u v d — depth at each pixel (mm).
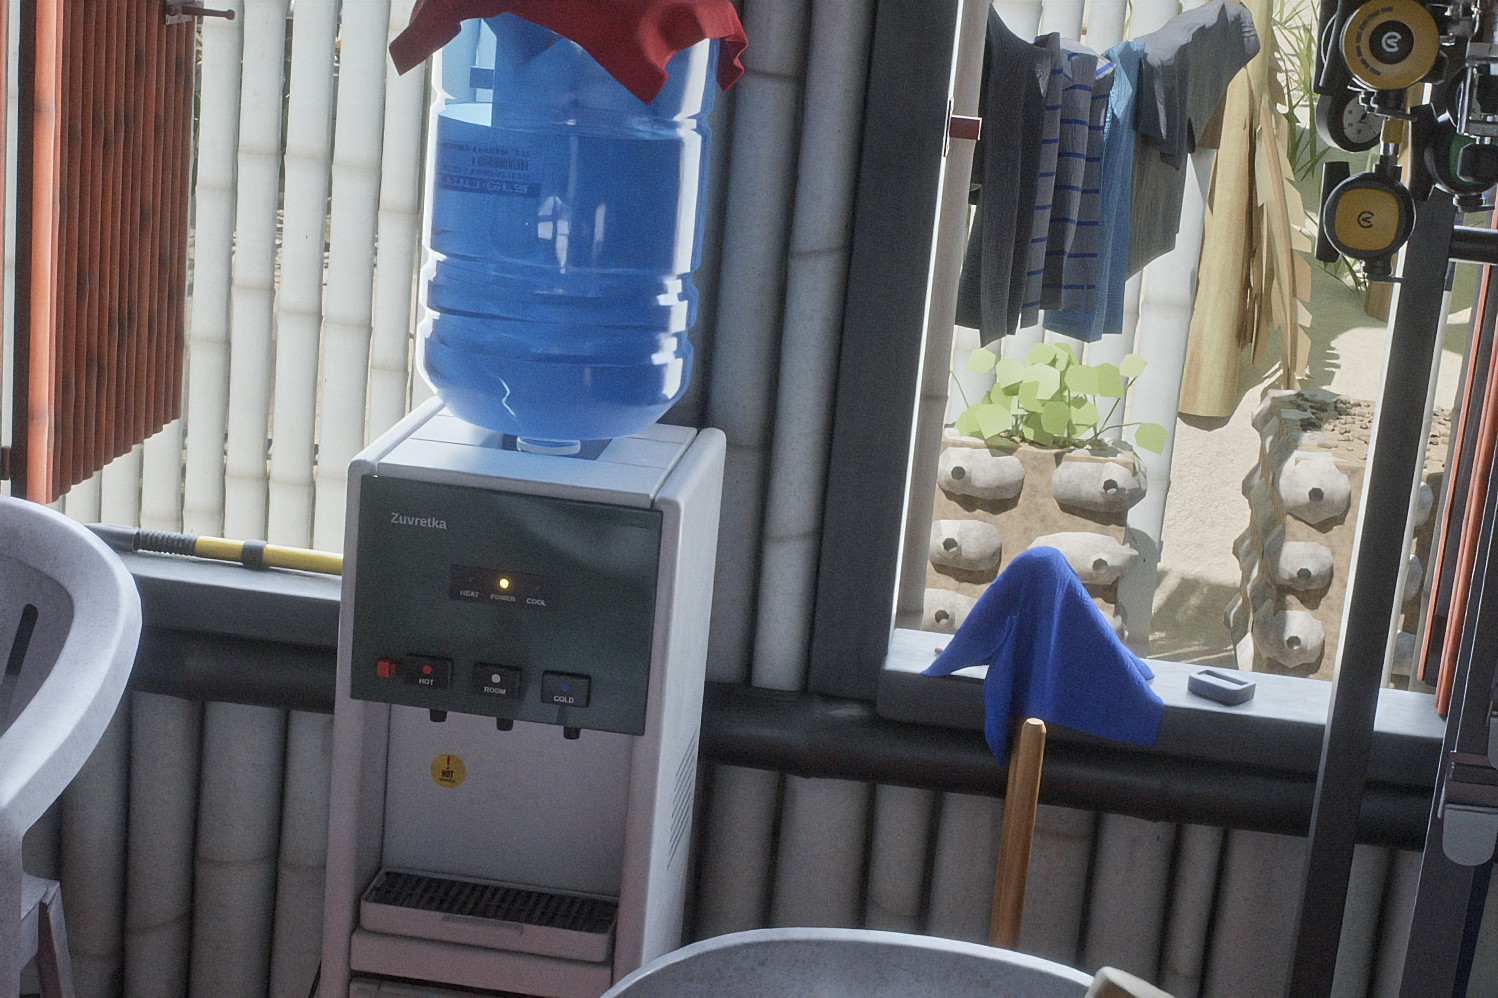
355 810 2419
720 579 2740
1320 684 2766
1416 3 1884
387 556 2345
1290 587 4741
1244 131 5548
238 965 2935
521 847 2515
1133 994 1002
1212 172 5563
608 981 2424
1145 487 4653
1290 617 4746
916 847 2800
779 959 1880
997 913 2663
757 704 2731
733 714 2726
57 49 2844
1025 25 4701
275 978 2940
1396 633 4626
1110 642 2645
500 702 2365
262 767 2879
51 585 2740
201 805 2910
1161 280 4781
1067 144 3799
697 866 2913
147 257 3234
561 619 2338
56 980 2804
